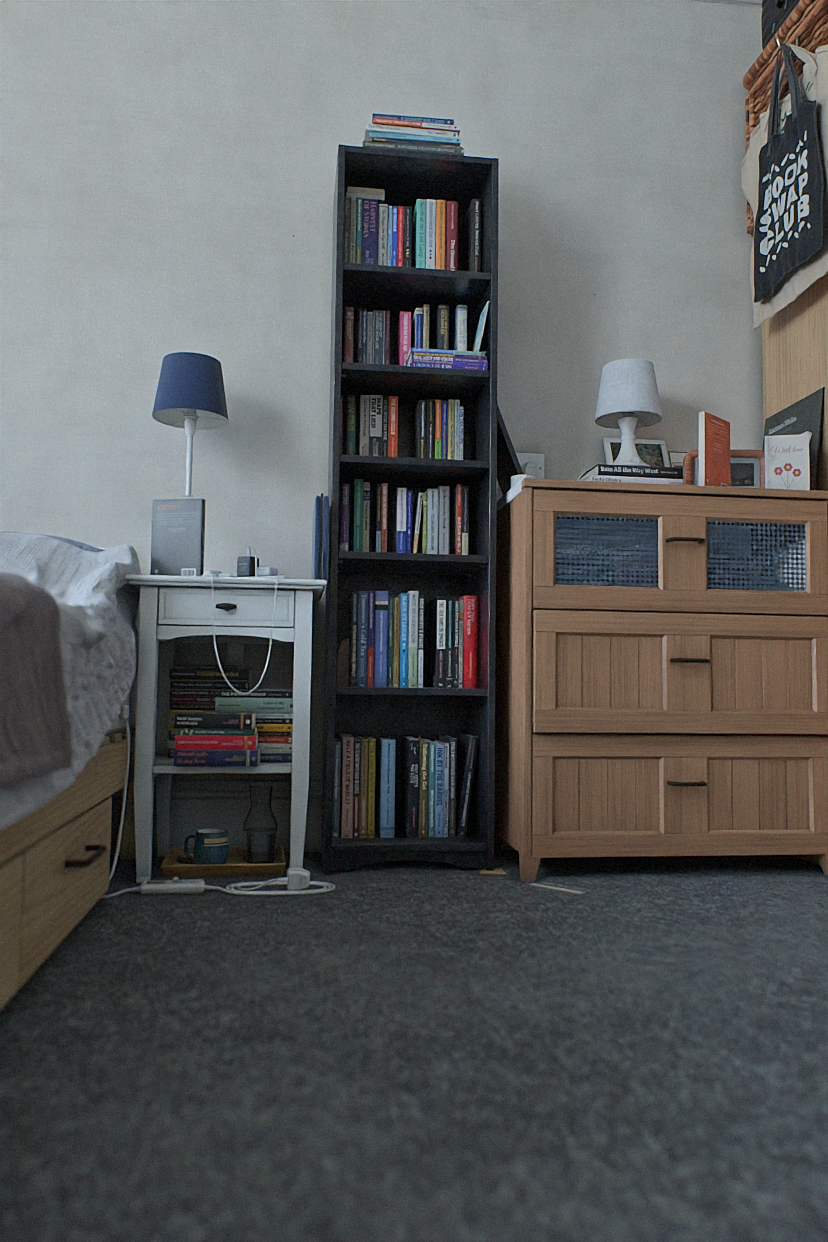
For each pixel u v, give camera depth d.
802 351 2.530
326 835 2.205
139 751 2.090
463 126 2.703
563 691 2.174
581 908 1.899
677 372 2.741
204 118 2.604
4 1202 0.806
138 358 2.536
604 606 2.215
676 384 2.738
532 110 2.734
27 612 1.247
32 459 2.482
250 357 2.577
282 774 2.515
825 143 2.294
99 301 2.532
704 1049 1.167
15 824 1.247
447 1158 0.891
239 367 2.571
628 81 2.780
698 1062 1.126
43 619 1.312
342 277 2.298
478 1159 0.890
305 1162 0.880
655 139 2.780
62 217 2.534
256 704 2.230
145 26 2.598
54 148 2.543
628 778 2.203
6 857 1.210
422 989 1.382
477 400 2.495
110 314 2.534
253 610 2.151
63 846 1.523
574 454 2.682
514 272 2.694
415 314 2.471
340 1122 0.961
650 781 2.210
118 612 2.075
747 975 1.470
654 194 2.768
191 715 2.097
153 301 2.552
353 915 1.817
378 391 2.459
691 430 2.735
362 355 2.434
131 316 2.541
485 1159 0.890
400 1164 0.878
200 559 2.203
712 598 2.252
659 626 2.207
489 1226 0.780
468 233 2.513
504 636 2.392
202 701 2.329
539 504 2.210
